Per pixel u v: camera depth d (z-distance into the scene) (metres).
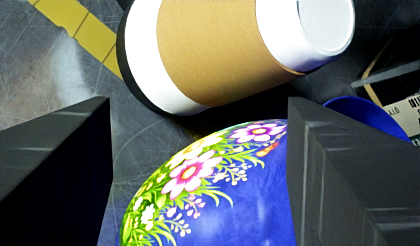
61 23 0.482
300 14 0.430
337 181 0.089
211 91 0.468
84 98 0.479
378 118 0.437
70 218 0.101
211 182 0.407
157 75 0.477
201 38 0.454
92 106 0.112
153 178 0.443
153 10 0.479
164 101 0.487
